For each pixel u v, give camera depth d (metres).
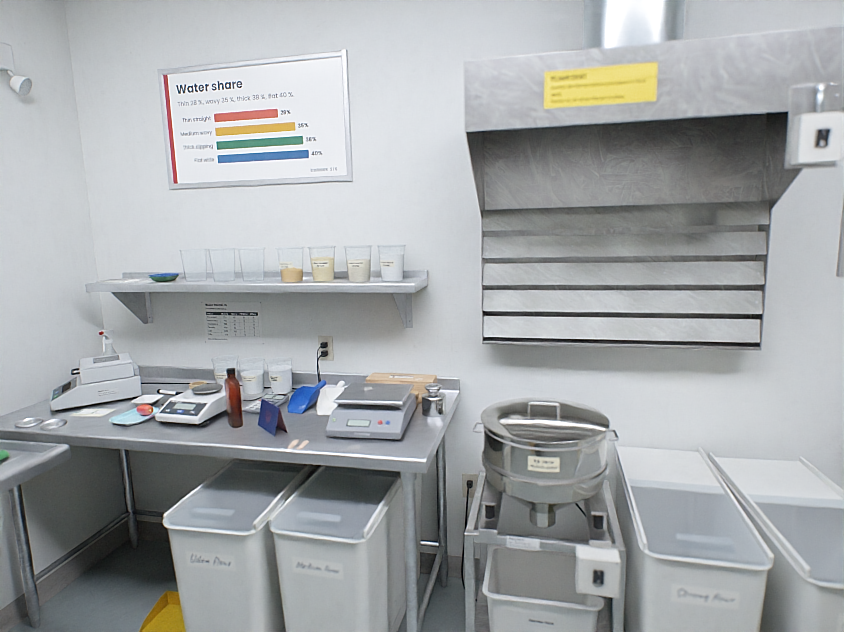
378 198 2.251
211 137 2.368
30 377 2.284
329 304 2.378
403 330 2.321
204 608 1.726
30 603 2.170
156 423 1.999
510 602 1.810
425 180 2.195
